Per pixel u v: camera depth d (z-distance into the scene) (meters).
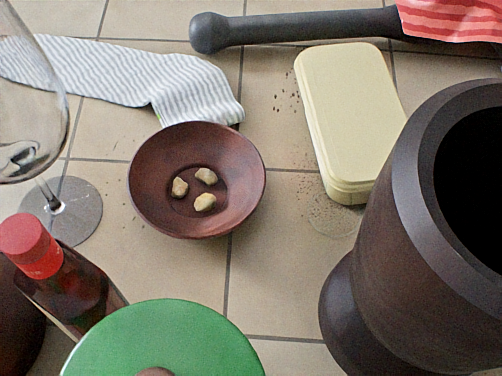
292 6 0.518
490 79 0.221
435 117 0.207
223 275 0.385
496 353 0.199
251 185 0.401
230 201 0.403
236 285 0.381
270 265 0.388
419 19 0.423
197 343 0.234
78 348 0.234
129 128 0.449
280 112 0.455
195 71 0.463
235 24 0.461
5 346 0.319
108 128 0.449
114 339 0.235
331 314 0.339
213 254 0.393
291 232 0.401
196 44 0.464
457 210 0.292
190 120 0.428
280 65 0.481
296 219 0.406
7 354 0.321
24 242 0.203
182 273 0.386
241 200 0.399
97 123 0.452
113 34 0.502
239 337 0.236
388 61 0.482
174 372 0.227
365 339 0.317
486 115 0.222
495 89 0.215
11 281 0.337
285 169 0.428
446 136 0.219
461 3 0.404
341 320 0.331
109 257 0.393
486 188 0.270
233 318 0.370
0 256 0.353
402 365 0.309
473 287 0.176
